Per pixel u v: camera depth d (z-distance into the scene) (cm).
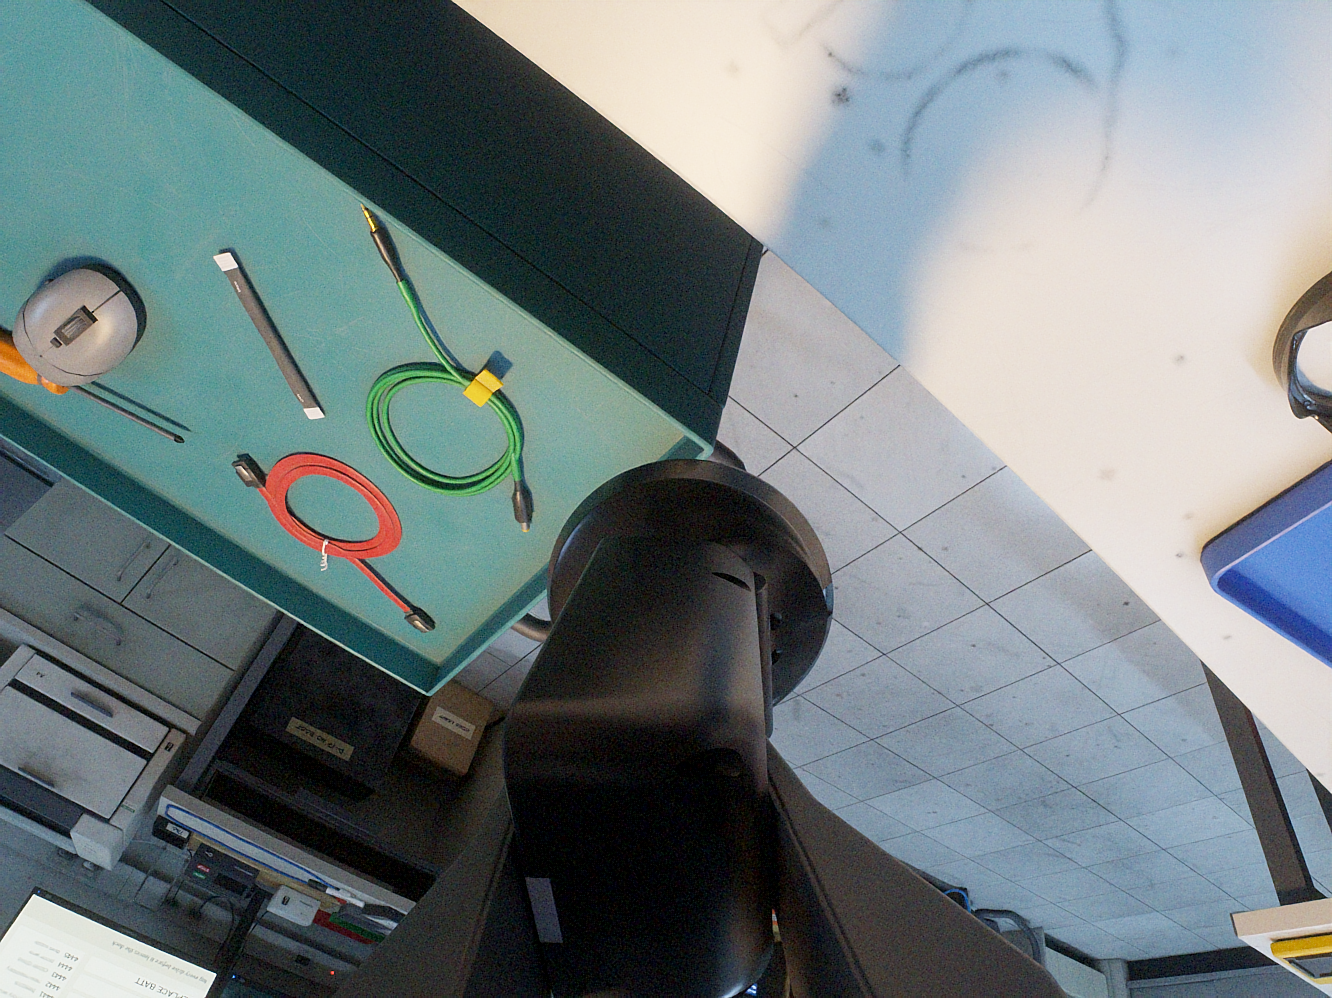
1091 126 22.1
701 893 11.0
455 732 219.9
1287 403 27.0
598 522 22.3
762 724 11.6
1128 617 146.5
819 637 21.7
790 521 21.8
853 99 23.4
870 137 24.2
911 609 159.3
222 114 29.8
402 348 37.5
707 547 18.4
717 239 46.3
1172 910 251.3
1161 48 20.0
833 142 24.6
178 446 47.8
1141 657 154.4
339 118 29.9
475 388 37.3
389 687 216.3
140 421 44.8
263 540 53.7
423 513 46.8
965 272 26.8
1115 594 142.8
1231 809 192.4
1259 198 22.2
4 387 47.8
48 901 144.0
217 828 134.6
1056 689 168.7
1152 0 19.2
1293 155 21.0
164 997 148.3
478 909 9.5
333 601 57.3
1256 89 20.0
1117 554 34.8
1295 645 36.3
